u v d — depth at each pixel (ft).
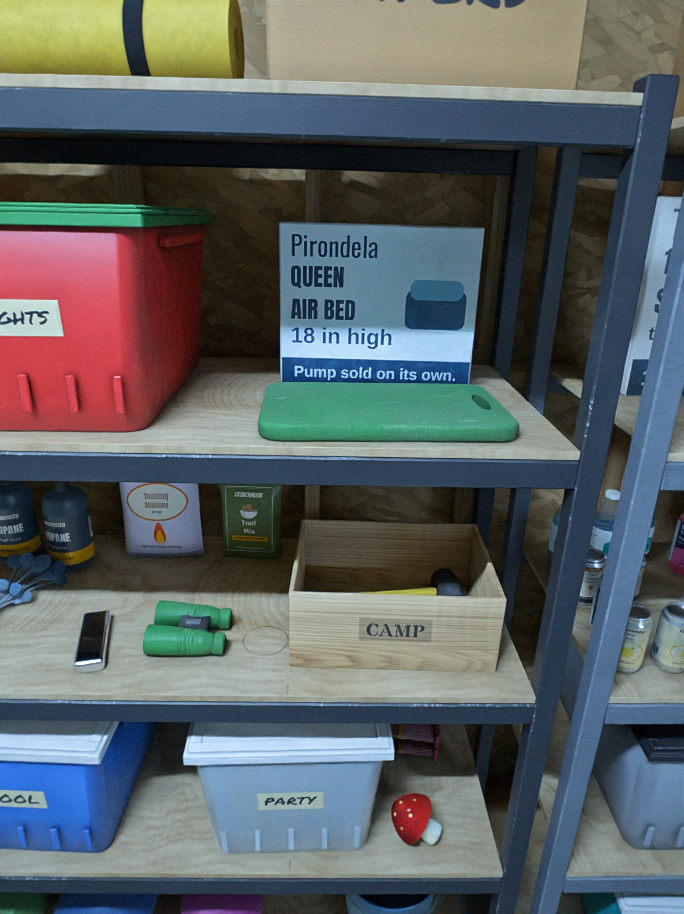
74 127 2.350
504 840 3.990
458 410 3.164
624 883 4.049
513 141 2.396
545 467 2.914
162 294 3.096
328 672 3.603
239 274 4.705
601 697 3.446
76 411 2.871
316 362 3.752
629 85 4.273
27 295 2.672
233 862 4.029
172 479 2.904
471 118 2.362
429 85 2.331
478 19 2.441
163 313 3.153
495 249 4.388
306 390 3.453
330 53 2.458
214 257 4.656
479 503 4.882
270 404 3.182
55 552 4.439
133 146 3.950
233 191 4.487
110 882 3.957
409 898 5.265
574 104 2.356
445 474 2.919
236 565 4.675
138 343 2.821
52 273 2.634
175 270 3.337
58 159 3.970
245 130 2.365
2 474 2.880
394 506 5.464
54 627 3.923
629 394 3.841
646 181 2.456
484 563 3.899
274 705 3.425
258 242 4.621
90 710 3.418
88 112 2.332
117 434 2.967
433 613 3.481
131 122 2.347
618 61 4.218
